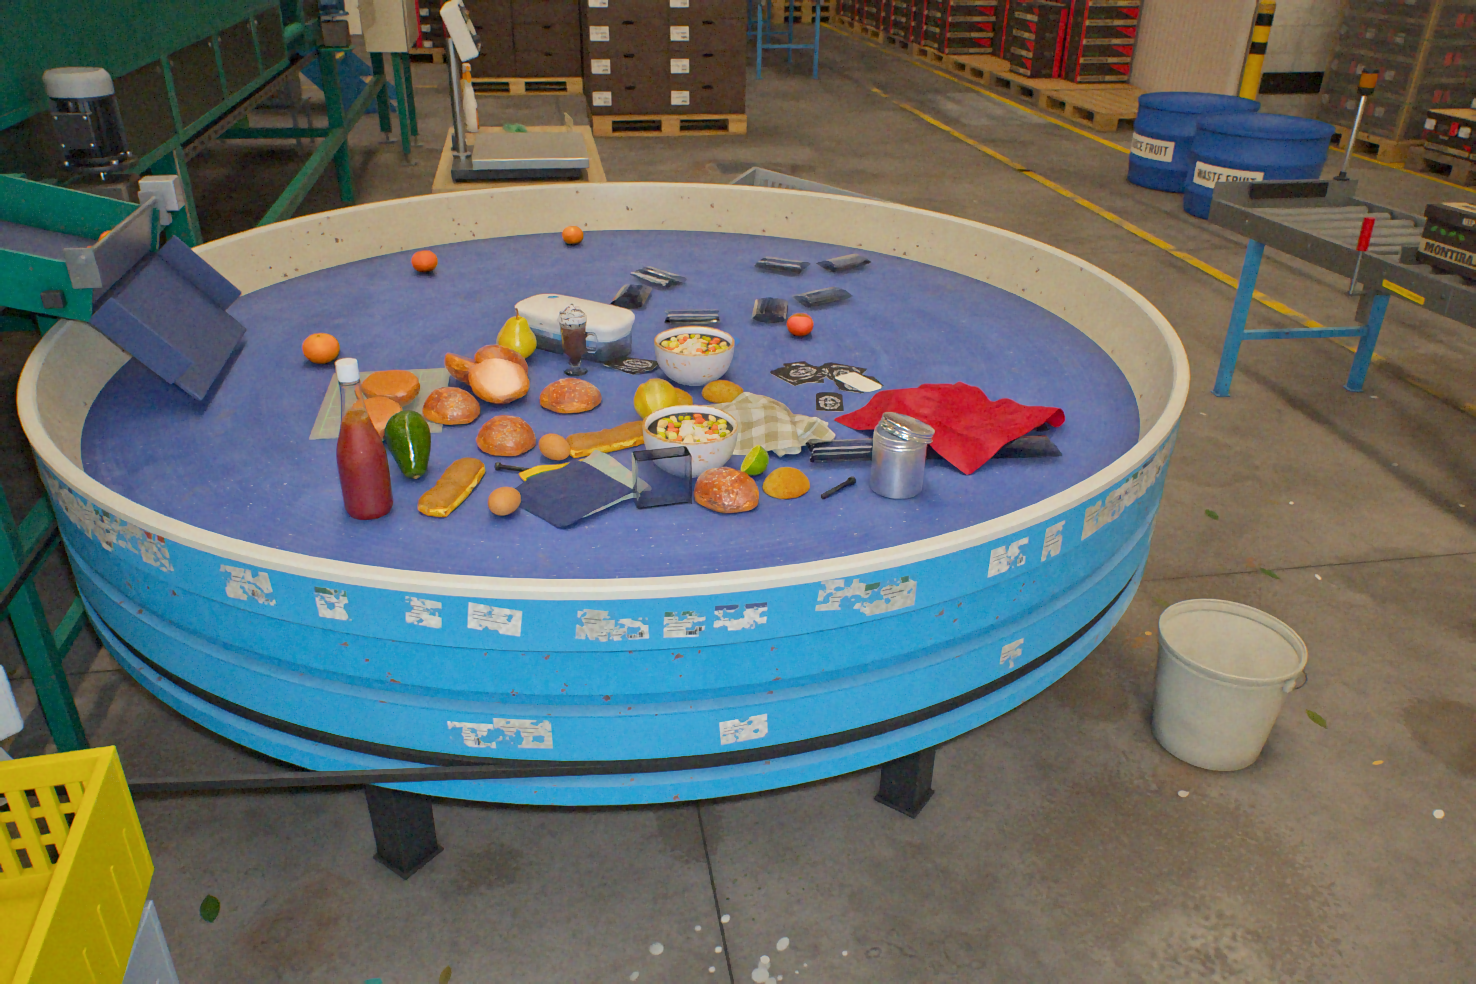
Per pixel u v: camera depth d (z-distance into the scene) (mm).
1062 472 1825
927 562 1382
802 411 2029
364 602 1319
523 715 1372
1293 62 8905
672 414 1850
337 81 6024
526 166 3841
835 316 2498
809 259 2894
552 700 1376
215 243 2511
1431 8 7622
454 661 1341
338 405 2015
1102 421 2008
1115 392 2129
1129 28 10250
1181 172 7058
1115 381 2178
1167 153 7062
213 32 3712
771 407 1945
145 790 1386
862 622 1384
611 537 1618
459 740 1400
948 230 2824
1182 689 2312
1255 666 2450
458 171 3839
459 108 3934
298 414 1984
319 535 1611
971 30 12199
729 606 1315
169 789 1388
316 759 1479
